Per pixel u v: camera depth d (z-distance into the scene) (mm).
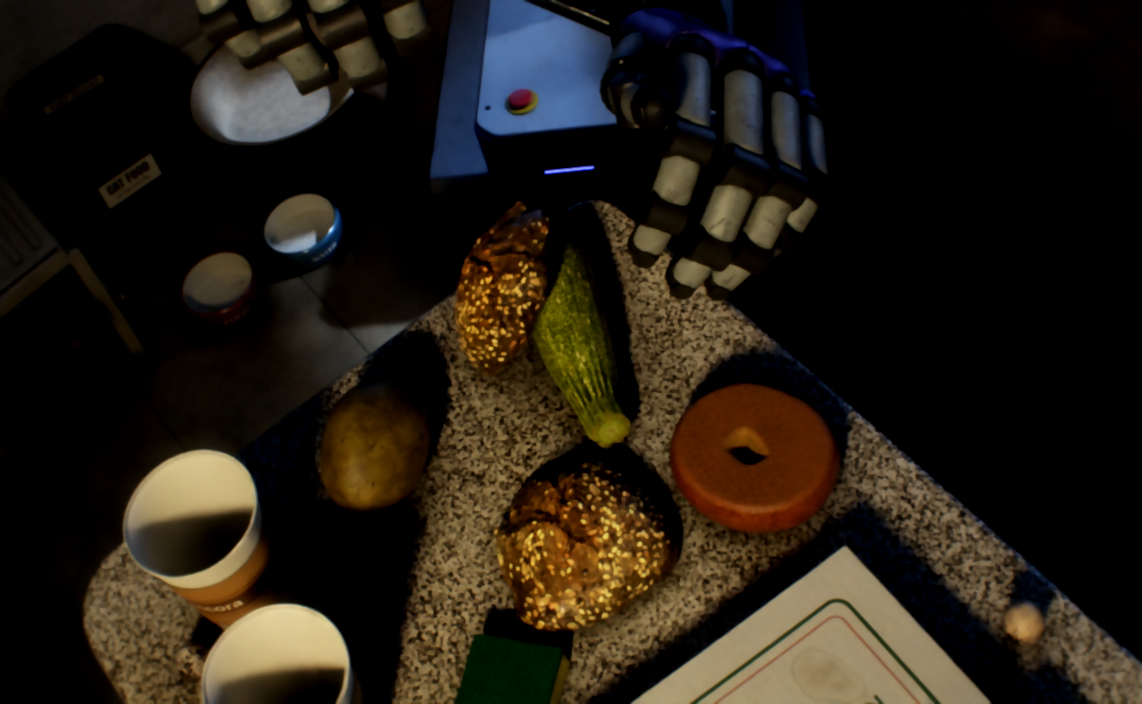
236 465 952
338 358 2308
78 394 2325
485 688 928
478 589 995
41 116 2353
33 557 2201
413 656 976
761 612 901
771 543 975
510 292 1026
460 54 2389
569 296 1053
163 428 2294
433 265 2378
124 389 2354
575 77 2156
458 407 1082
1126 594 1854
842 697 860
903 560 950
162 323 2417
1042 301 2130
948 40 2454
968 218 2239
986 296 2153
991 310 2138
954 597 929
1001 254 2190
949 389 2078
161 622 1024
